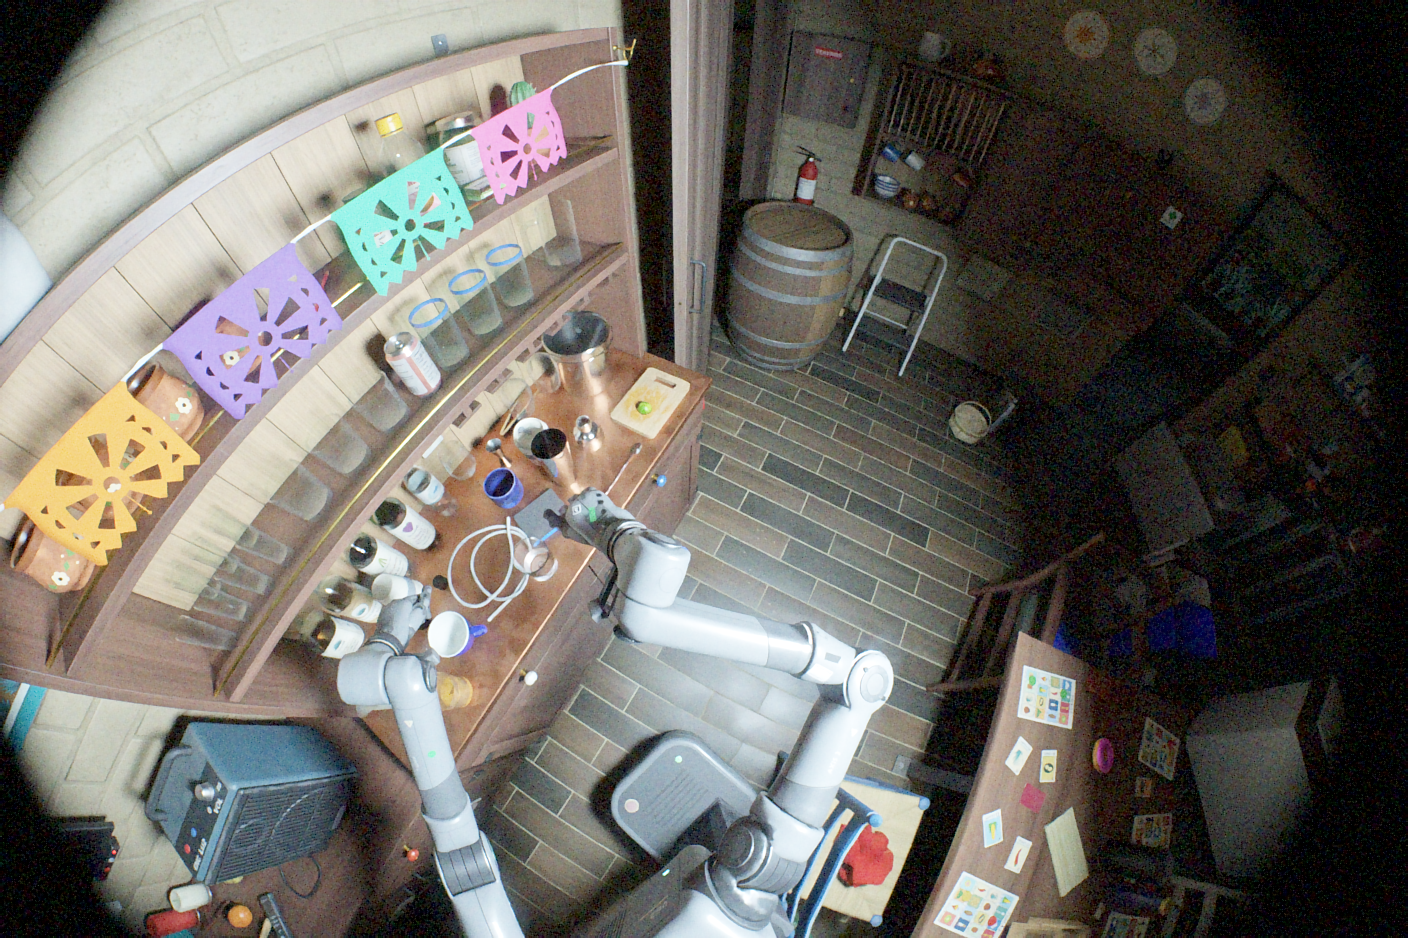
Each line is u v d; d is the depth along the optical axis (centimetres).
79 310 18.3
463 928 31.3
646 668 155.9
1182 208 89.3
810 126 192.1
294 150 35.9
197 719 44.2
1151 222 104.1
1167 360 281.4
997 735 75.5
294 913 39.9
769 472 206.4
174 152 22.1
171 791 28.5
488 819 118.4
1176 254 103.8
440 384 68.0
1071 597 161.0
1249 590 116.1
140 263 23.9
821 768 42.0
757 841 37.9
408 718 39.5
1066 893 46.4
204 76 20.1
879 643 158.6
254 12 19.9
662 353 200.9
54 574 15.1
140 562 22.9
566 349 115.7
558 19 59.8
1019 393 197.7
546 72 59.6
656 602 42.8
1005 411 204.7
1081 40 81.8
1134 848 42.6
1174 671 127.0
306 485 56.5
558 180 61.1
